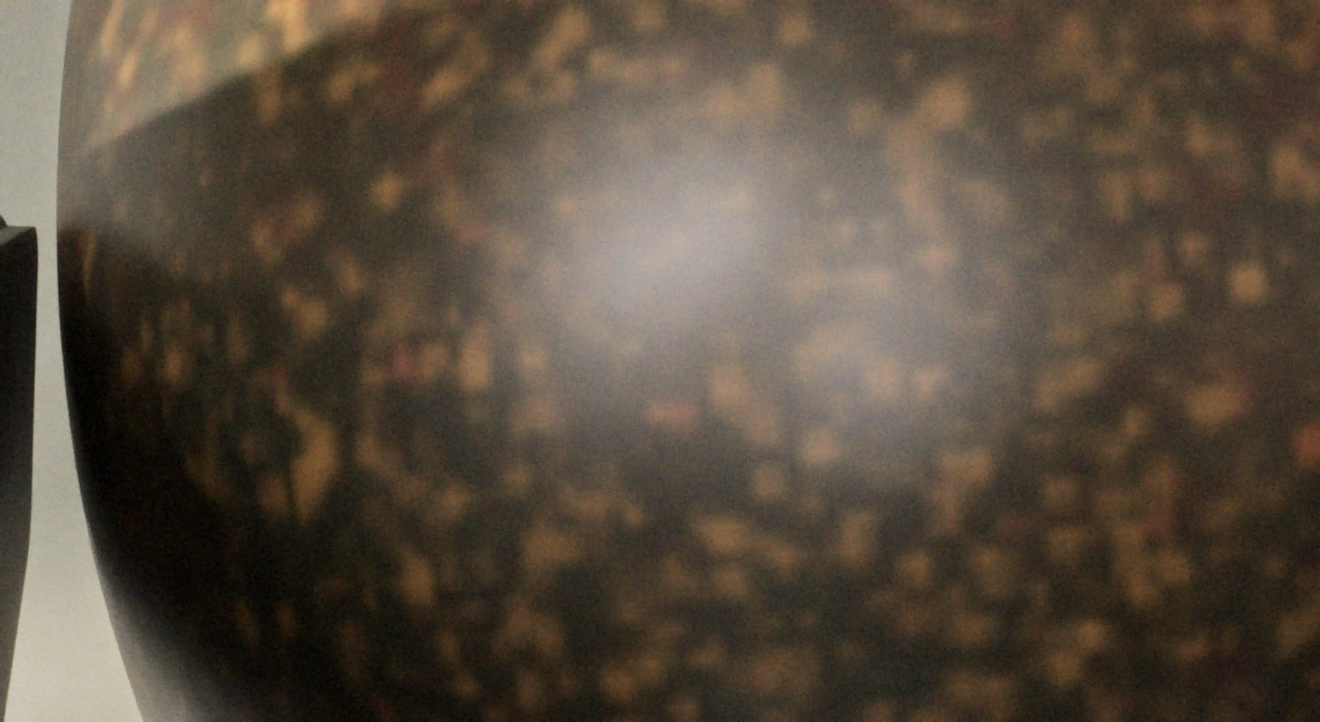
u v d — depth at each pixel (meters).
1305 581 0.085
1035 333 0.084
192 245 0.096
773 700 0.085
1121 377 0.084
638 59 0.087
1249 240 0.084
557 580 0.087
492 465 0.087
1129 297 0.084
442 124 0.089
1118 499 0.084
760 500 0.085
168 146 0.098
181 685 0.100
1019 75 0.085
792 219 0.085
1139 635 0.085
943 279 0.084
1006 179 0.084
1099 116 0.084
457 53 0.090
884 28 0.085
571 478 0.086
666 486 0.085
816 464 0.084
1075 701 0.085
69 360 0.107
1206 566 0.084
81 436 0.106
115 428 0.101
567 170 0.087
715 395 0.085
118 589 0.104
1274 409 0.084
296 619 0.092
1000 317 0.084
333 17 0.093
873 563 0.084
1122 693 0.085
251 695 0.095
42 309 0.149
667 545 0.085
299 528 0.091
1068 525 0.084
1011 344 0.084
